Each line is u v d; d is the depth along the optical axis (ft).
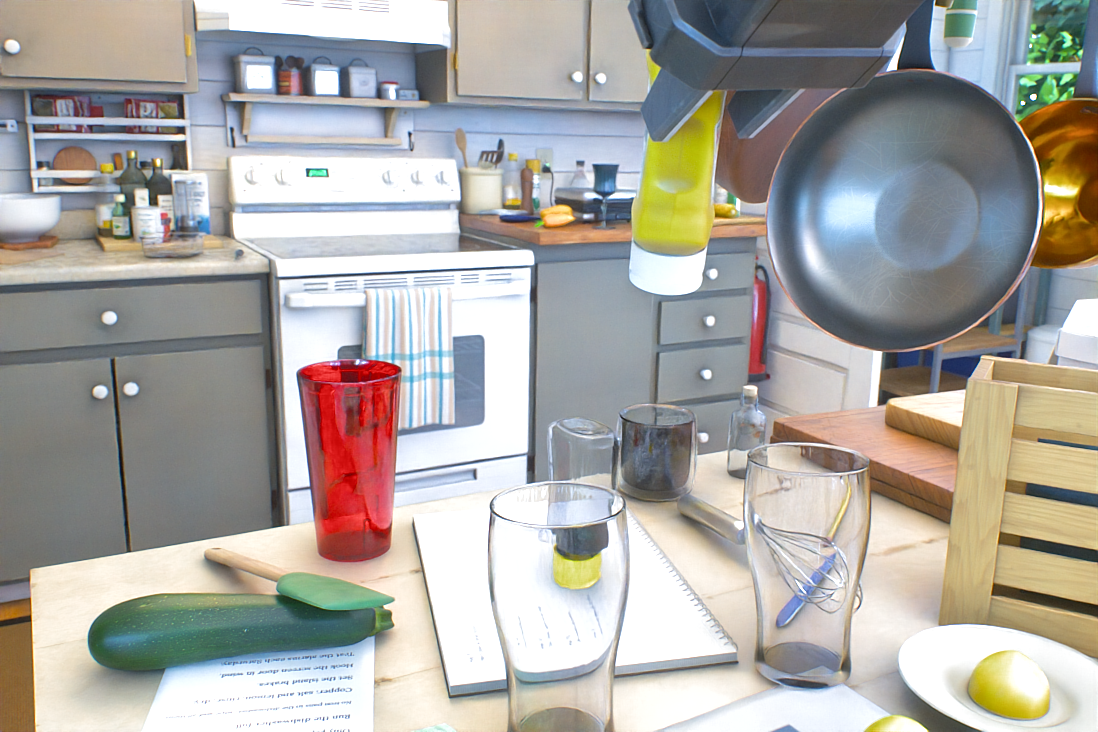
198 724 2.002
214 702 2.080
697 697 2.141
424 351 9.182
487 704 2.097
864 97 2.271
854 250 2.412
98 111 9.535
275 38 10.375
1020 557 2.377
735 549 2.907
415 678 2.189
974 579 2.419
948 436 3.577
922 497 3.218
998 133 2.148
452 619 2.395
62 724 1.988
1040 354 13.106
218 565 2.727
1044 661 2.232
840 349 11.169
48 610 2.451
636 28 1.316
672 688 2.173
